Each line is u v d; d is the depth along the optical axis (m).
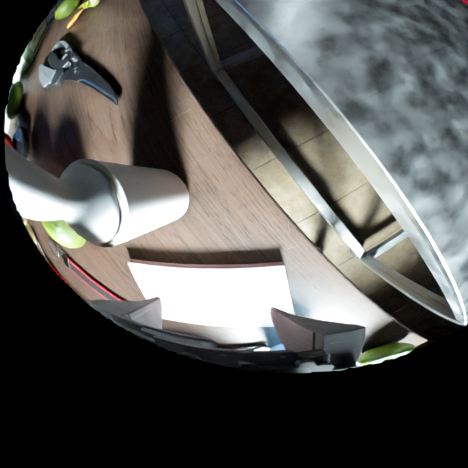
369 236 0.953
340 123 0.201
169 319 0.146
